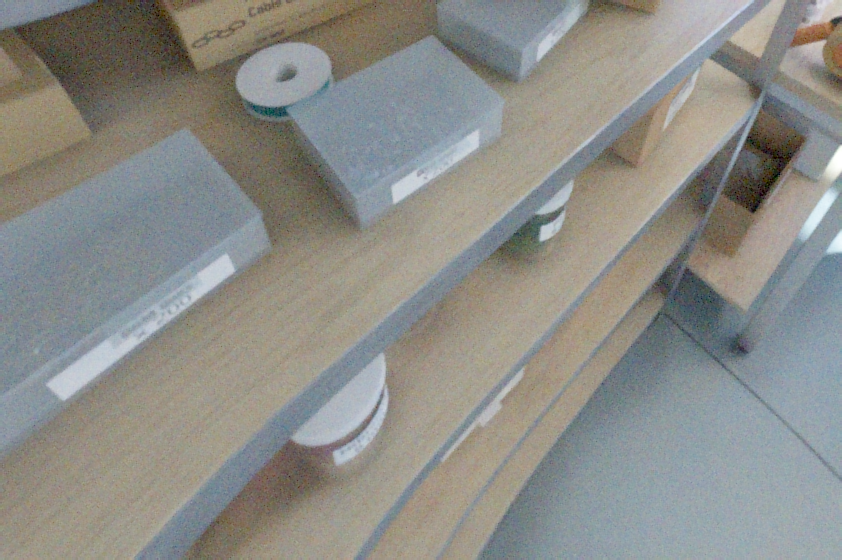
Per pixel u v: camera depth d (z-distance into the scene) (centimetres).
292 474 61.5
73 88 50.7
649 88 57.0
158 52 54.6
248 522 59.5
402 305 39.8
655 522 130.9
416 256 42.2
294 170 46.6
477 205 45.7
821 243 123.9
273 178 45.9
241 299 39.0
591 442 139.4
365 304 39.4
